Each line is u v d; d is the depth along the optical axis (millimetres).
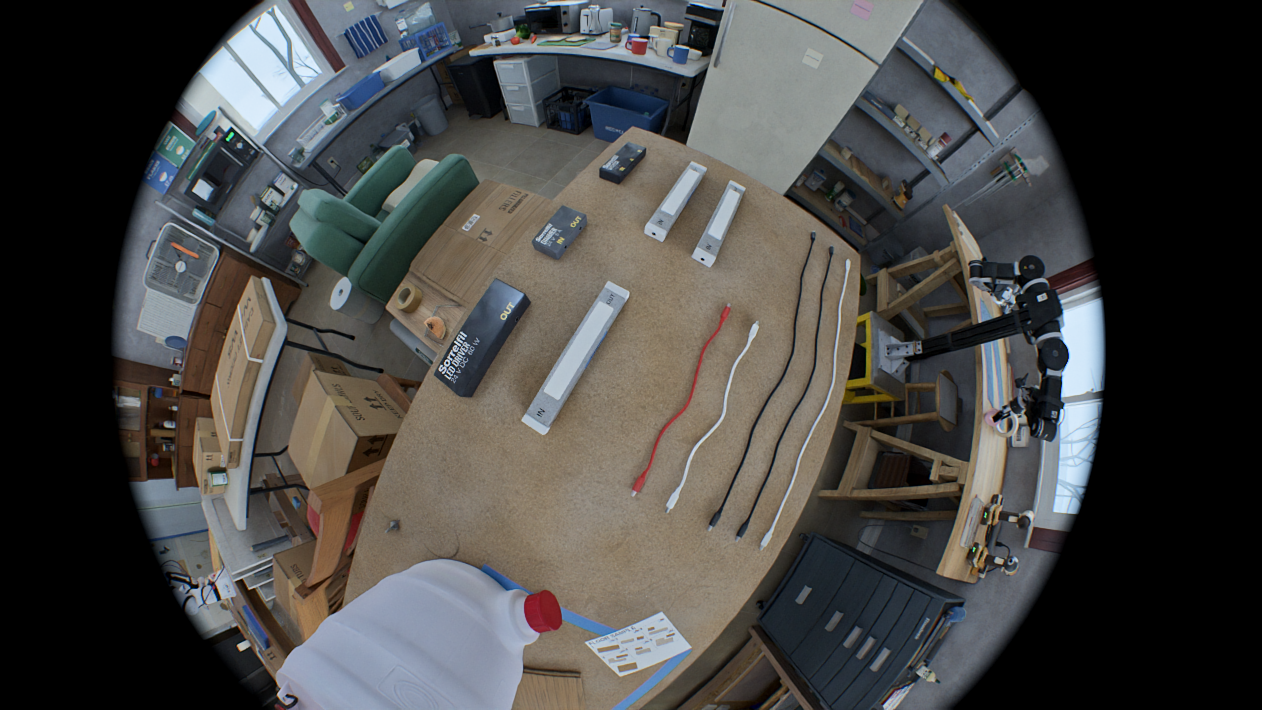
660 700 711
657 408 329
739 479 307
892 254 1213
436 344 783
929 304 1110
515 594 226
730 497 301
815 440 317
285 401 1099
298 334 1227
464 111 1790
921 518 583
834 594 546
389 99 1257
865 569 503
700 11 603
